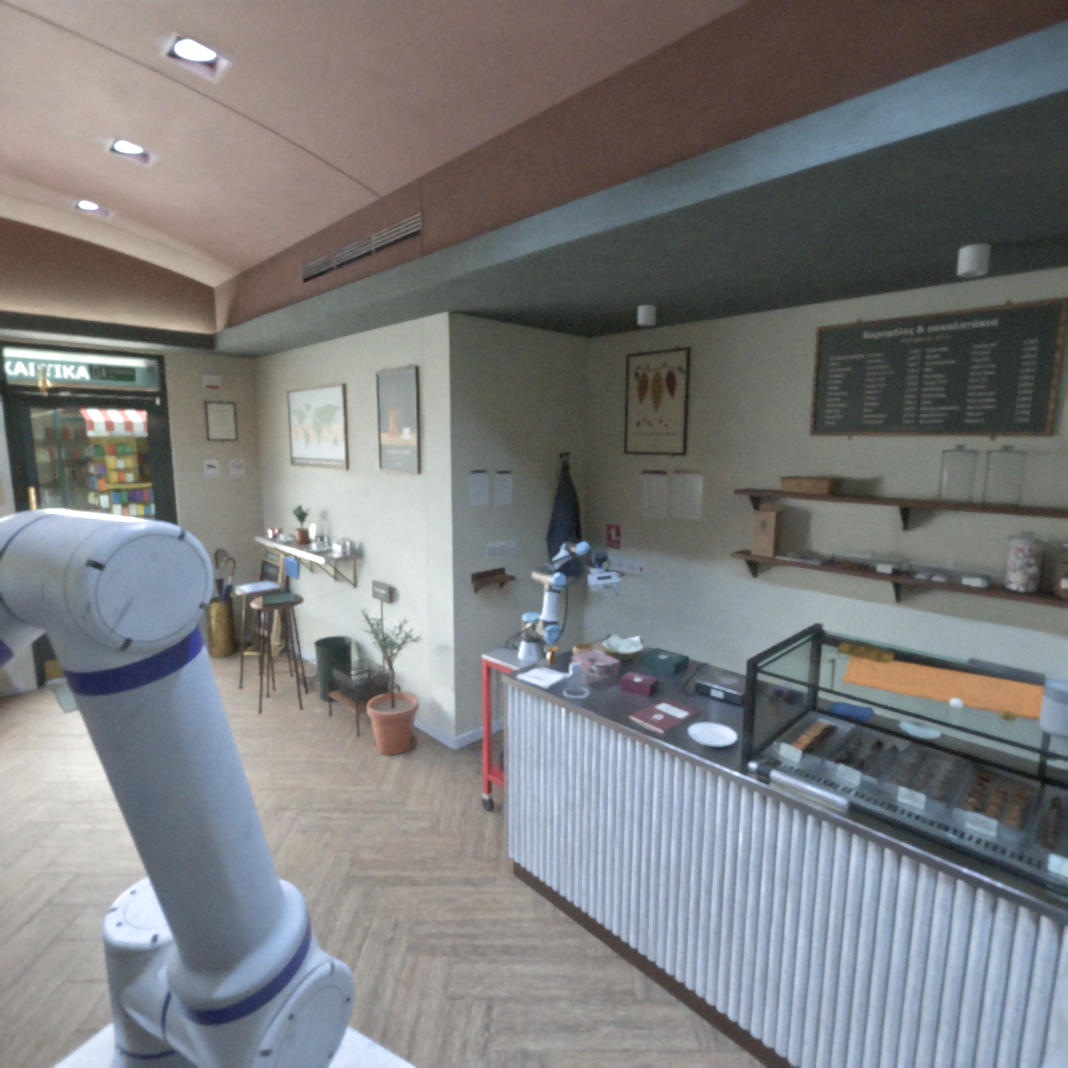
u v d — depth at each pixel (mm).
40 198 3580
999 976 1319
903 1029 1476
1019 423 2472
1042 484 2448
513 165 2334
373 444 3939
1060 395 2381
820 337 2988
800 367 3082
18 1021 1907
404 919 2328
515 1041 1858
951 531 2688
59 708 4111
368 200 3054
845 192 1651
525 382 3694
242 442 5244
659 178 1807
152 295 4530
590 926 2263
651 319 3062
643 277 2532
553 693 2261
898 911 1457
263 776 3305
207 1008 664
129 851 2697
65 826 2866
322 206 3206
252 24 2006
